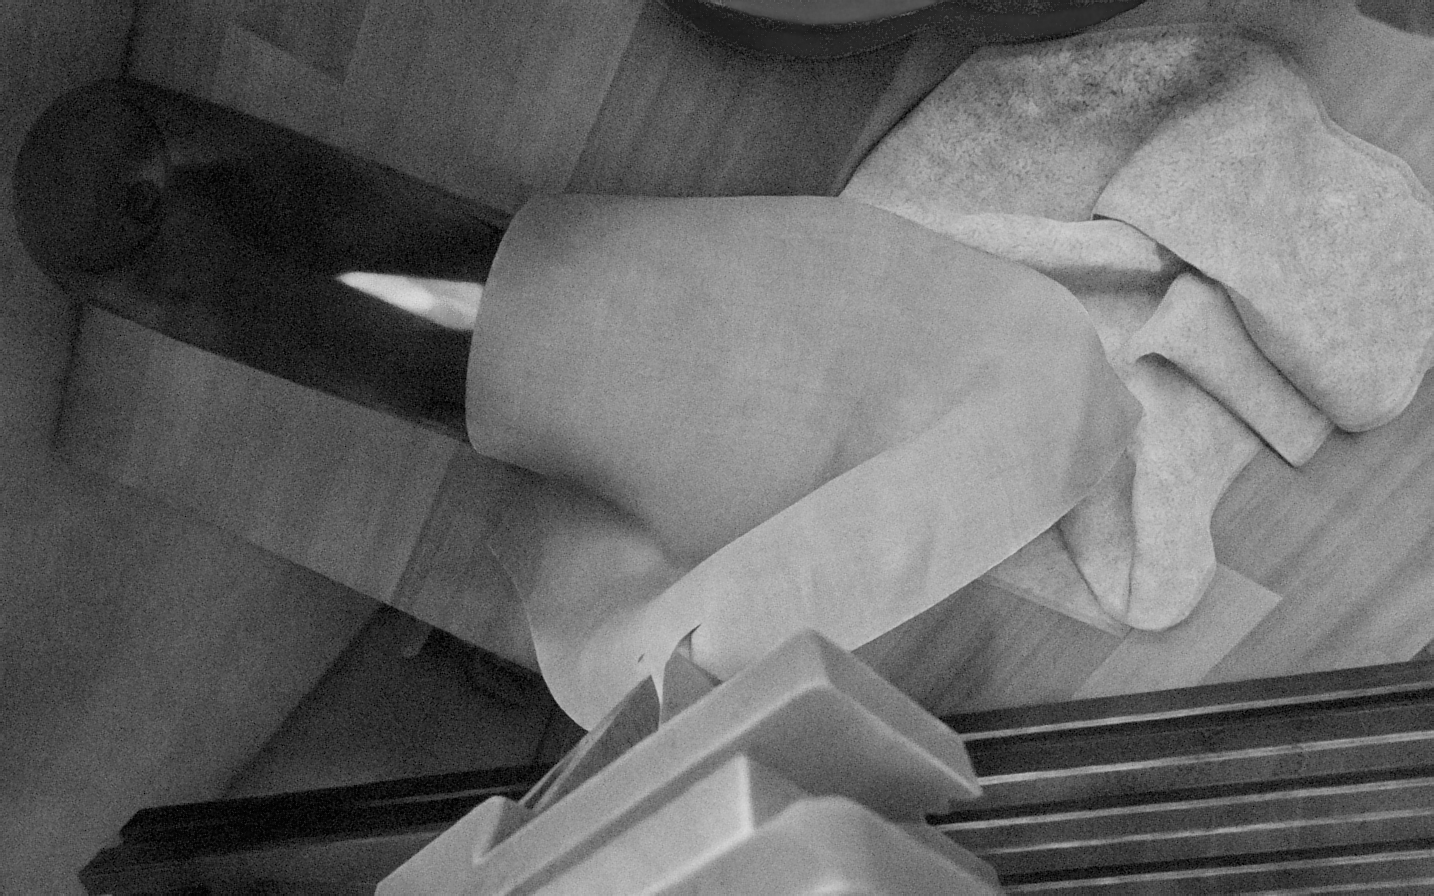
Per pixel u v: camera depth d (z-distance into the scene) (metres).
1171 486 0.256
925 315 0.227
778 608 0.149
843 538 0.162
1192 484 0.260
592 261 0.211
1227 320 0.243
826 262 0.216
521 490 0.301
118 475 0.312
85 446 0.308
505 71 0.246
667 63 0.242
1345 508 0.284
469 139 0.254
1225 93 0.219
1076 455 0.201
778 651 0.072
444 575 0.321
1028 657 0.318
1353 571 0.293
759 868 0.057
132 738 0.532
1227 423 0.265
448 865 0.096
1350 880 0.300
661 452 0.212
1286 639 0.307
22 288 0.259
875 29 0.223
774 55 0.231
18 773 0.410
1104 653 0.315
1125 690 0.321
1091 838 0.300
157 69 0.252
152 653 0.496
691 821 0.070
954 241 0.223
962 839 0.305
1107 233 0.228
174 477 0.311
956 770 0.074
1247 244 0.226
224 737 0.743
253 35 0.246
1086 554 0.286
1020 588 0.303
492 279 0.201
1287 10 0.226
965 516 0.177
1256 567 0.295
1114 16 0.220
